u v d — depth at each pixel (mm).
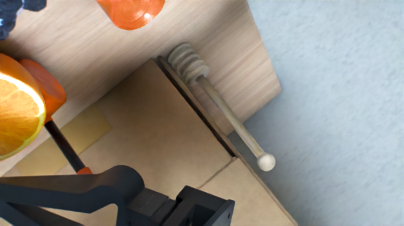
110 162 426
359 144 688
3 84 286
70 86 401
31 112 306
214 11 447
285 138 708
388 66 700
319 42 724
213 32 473
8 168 436
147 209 273
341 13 726
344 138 693
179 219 273
